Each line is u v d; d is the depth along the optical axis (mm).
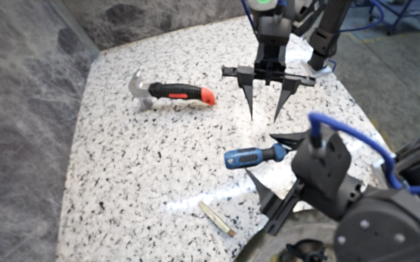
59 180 408
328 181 142
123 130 505
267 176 437
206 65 635
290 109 533
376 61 1904
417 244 91
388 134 1426
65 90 504
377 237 106
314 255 299
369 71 1815
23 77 374
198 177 436
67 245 351
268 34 229
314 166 132
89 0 553
